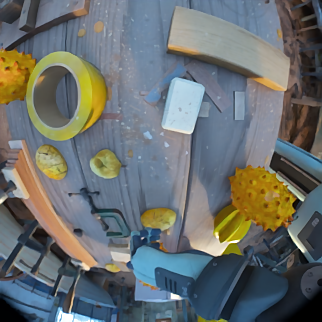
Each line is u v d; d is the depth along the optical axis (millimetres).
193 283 65
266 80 136
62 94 159
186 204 243
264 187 131
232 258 68
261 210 121
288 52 738
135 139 188
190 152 201
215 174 215
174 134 187
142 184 217
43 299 2251
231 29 110
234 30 110
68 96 161
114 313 3323
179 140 191
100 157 178
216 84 160
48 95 142
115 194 224
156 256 97
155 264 90
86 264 306
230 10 118
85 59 131
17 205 1389
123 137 187
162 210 229
